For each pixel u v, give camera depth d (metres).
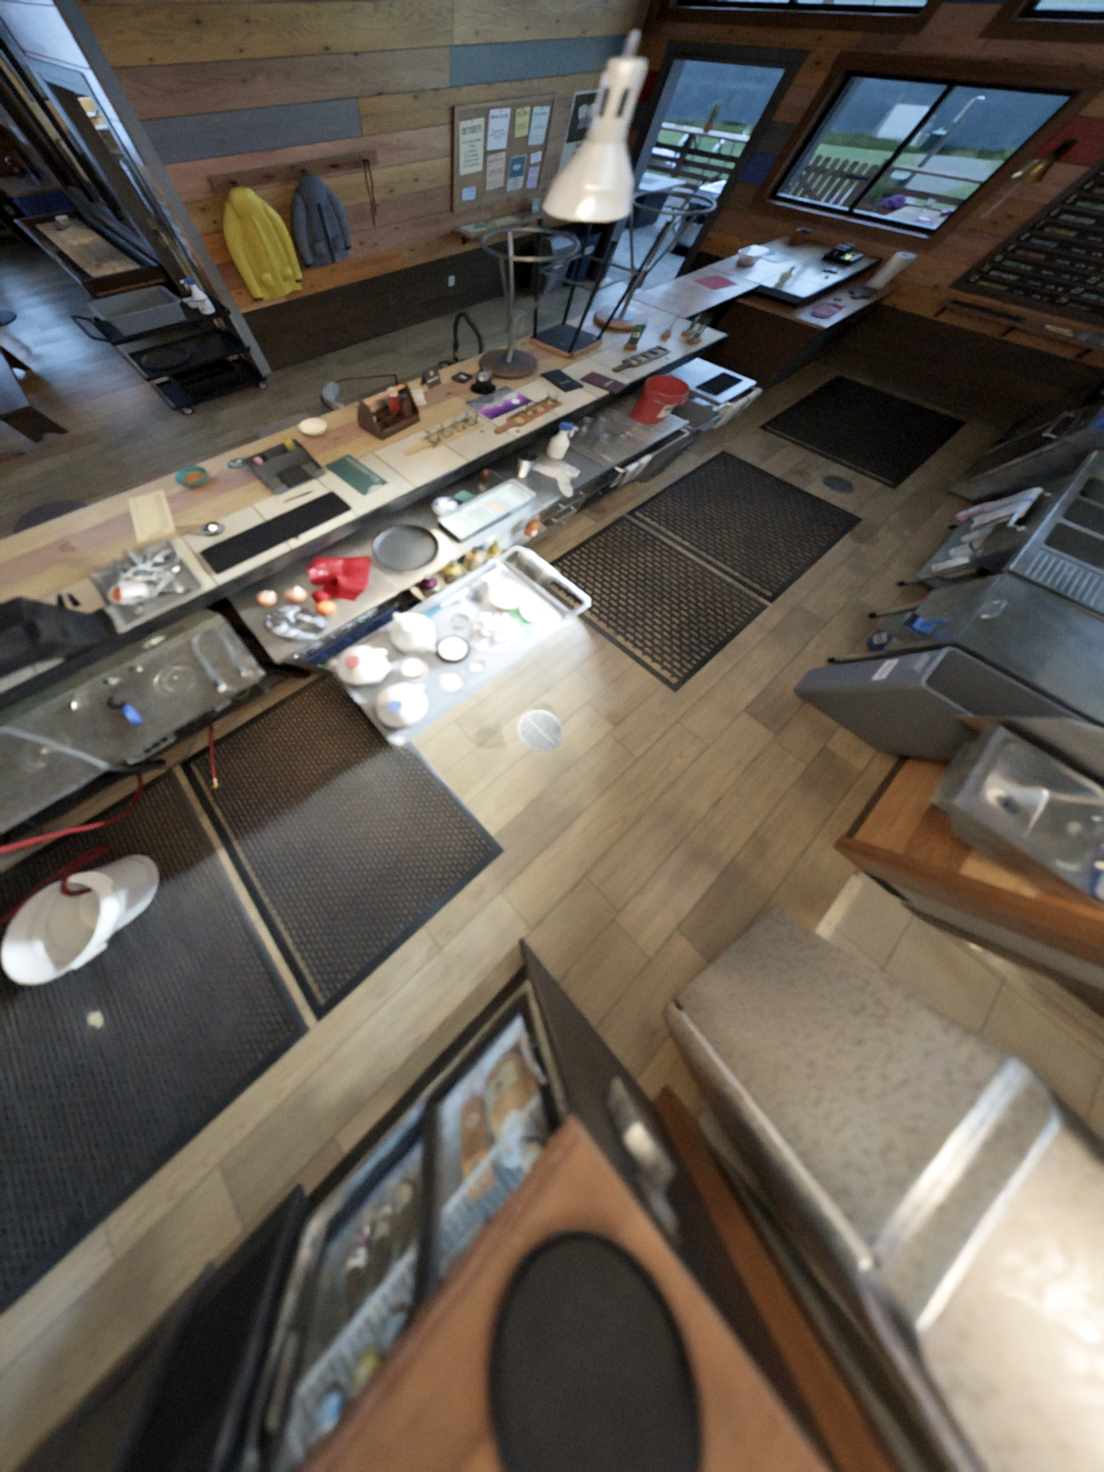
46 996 1.562
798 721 2.152
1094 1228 0.795
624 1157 0.965
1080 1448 0.676
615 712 2.177
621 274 5.387
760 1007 1.358
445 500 1.984
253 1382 0.931
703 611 2.518
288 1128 1.388
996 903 1.300
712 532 2.885
